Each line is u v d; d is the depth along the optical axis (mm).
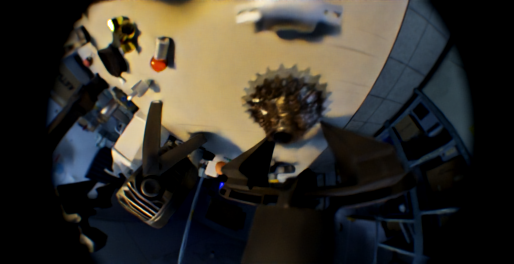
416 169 376
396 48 232
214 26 54
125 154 148
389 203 478
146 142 102
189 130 242
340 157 66
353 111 97
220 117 164
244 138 212
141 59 72
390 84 451
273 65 81
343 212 1607
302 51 64
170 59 79
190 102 143
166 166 118
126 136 168
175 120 211
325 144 172
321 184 2980
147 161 94
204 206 2791
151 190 87
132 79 103
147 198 81
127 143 163
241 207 2744
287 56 71
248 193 85
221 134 218
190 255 862
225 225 2332
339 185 52
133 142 175
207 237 1721
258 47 69
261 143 114
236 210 2654
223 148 298
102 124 541
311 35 52
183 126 229
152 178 92
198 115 172
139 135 193
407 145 566
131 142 171
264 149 115
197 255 940
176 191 121
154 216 80
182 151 157
